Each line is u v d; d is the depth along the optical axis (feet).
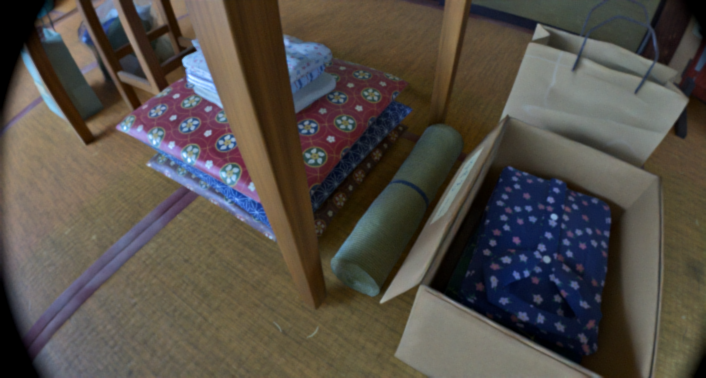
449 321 1.058
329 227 2.114
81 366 1.512
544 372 0.947
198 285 1.851
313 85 1.998
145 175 2.398
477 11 4.353
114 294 1.790
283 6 4.510
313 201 1.838
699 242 2.031
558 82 1.654
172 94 2.108
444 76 2.204
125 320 1.697
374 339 1.676
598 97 1.584
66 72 2.543
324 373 1.569
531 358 0.953
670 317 1.699
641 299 1.111
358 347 1.650
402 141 2.652
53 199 2.240
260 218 1.796
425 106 2.960
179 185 2.334
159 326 1.688
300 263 1.337
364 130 2.025
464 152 2.576
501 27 4.129
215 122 1.906
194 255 1.975
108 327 1.664
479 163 1.461
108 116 2.895
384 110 2.333
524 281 1.270
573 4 3.648
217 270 1.914
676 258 1.955
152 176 2.391
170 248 2.001
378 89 2.166
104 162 2.493
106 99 3.081
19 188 2.311
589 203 1.542
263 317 1.743
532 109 1.829
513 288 1.262
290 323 1.725
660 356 1.559
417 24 4.108
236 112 0.793
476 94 3.097
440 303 1.049
